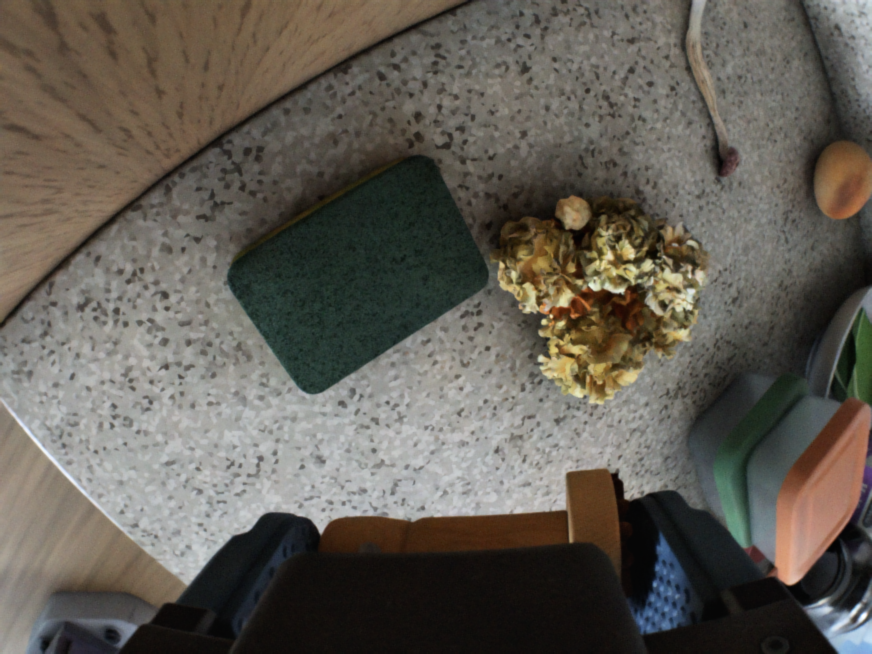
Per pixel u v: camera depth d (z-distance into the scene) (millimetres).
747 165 306
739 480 302
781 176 322
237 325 221
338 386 245
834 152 305
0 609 368
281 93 193
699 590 69
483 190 245
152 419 216
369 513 270
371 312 208
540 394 288
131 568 420
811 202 345
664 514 95
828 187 309
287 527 104
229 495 239
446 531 109
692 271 230
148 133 109
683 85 271
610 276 230
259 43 100
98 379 202
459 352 263
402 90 218
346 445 255
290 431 242
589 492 100
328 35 135
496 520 110
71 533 388
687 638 51
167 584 438
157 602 438
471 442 280
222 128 183
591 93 251
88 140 79
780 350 371
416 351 255
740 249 321
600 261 226
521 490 303
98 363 200
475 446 282
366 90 213
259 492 244
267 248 187
